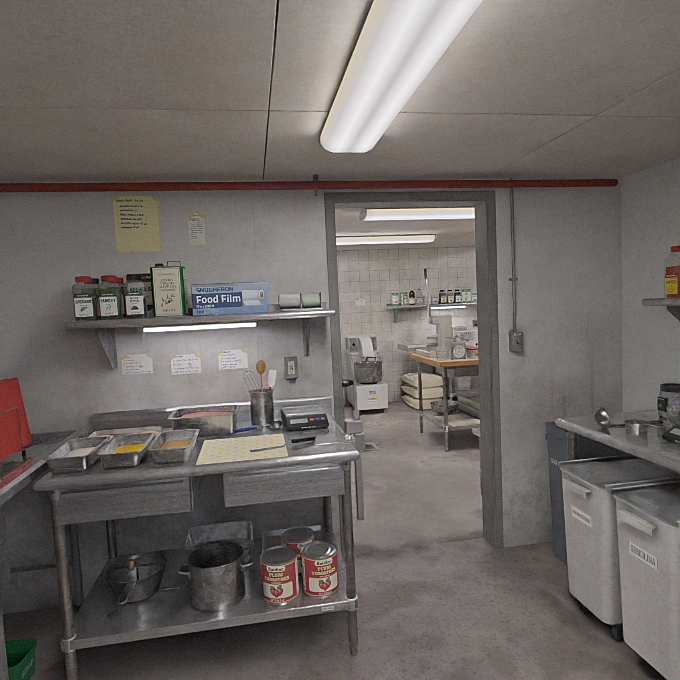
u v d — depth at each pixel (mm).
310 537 2373
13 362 2557
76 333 2597
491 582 2708
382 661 2151
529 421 3049
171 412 2674
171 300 2419
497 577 2753
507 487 3053
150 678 2115
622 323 3106
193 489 2084
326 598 2187
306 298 2569
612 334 3104
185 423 2427
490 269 2937
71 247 2567
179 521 2744
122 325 2351
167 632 2043
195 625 2059
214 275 2691
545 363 3042
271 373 2702
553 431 2850
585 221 3025
